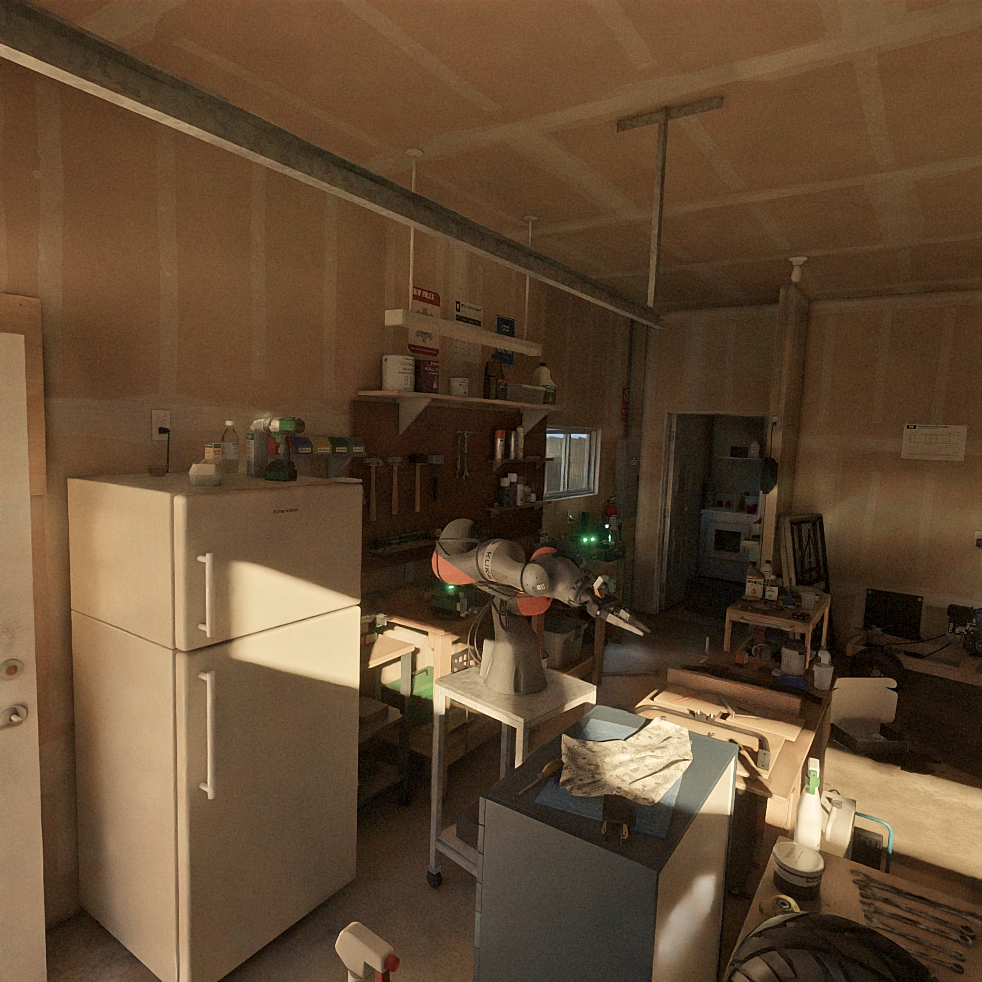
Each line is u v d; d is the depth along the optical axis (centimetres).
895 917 149.0
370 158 295.5
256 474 242.2
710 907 187.8
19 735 188.8
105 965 217.4
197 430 261.6
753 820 280.6
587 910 147.2
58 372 218.6
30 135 206.1
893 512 538.8
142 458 244.4
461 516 411.8
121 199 230.2
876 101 229.6
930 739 405.9
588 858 146.2
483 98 237.8
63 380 220.0
